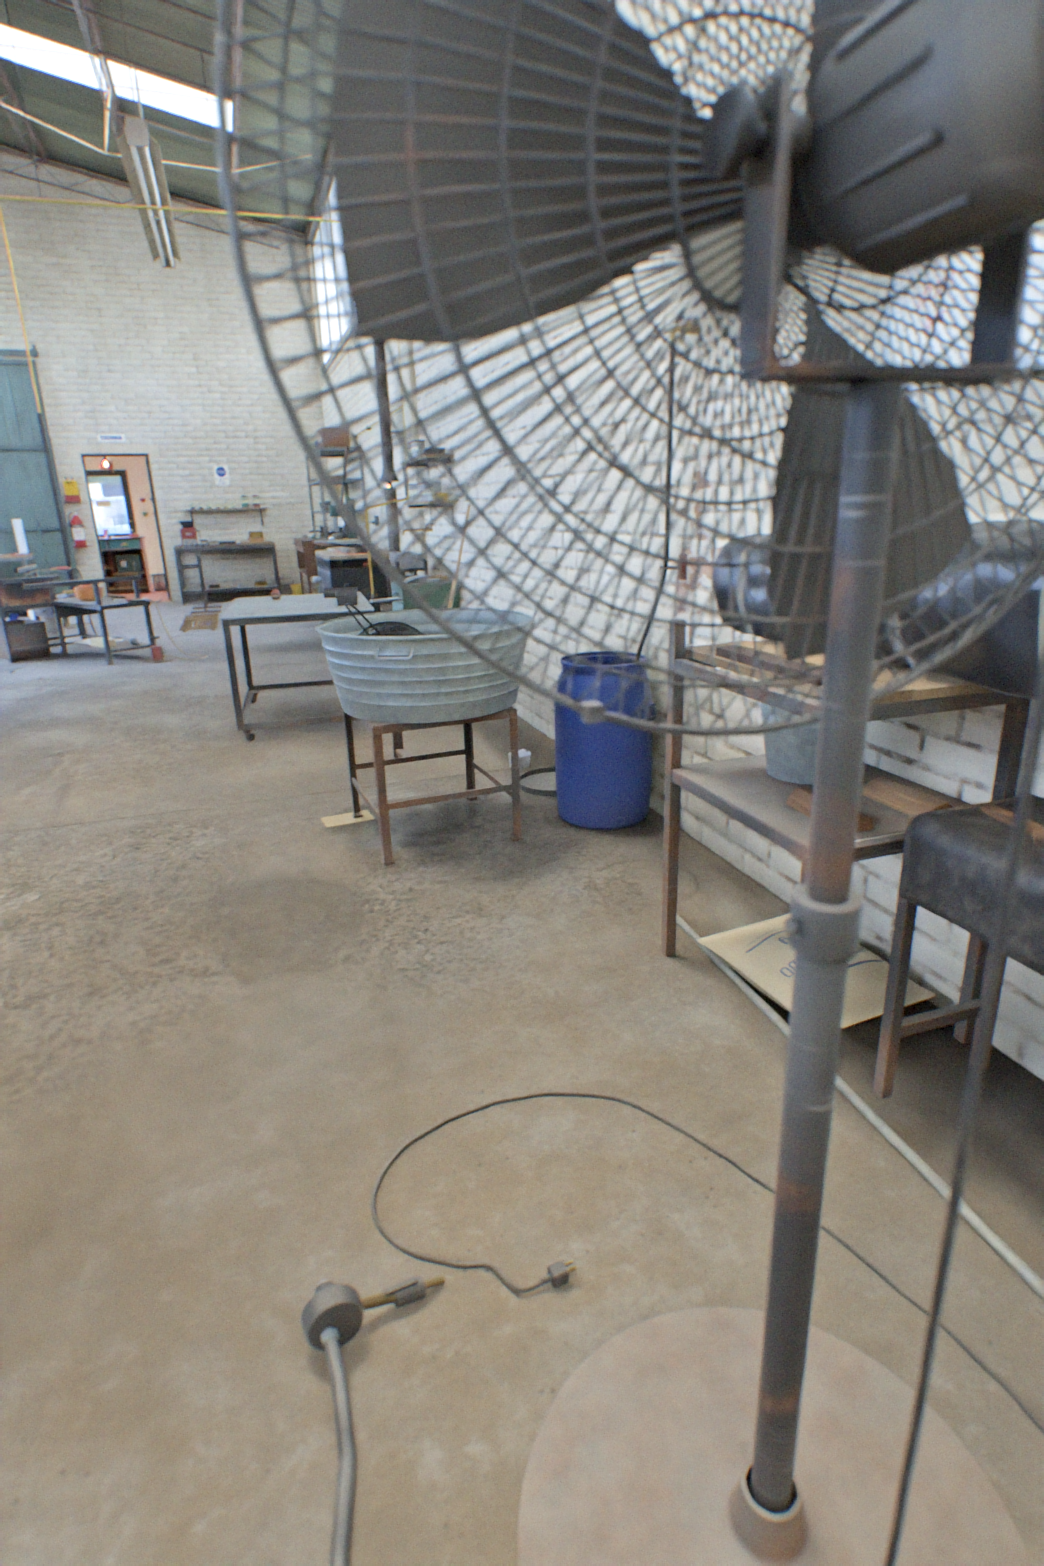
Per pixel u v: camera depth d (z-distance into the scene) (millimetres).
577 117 632
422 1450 1146
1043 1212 1494
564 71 615
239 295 11750
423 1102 1819
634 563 3368
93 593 7555
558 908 2675
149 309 11464
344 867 3032
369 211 632
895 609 764
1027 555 1383
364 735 4807
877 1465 1101
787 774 2051
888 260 574
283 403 645
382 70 593
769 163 548
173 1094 1868
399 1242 1473
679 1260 1421
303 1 6586
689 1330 1293
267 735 4872
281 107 621
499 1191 1576
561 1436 1151
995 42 426
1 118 9736
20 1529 1071
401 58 592
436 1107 1802
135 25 7204
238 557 12742
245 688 6208
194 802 3769
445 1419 1185
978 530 1545
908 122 476
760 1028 2038
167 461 12070
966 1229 1464
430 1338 1301
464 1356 1272
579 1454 1127
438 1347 1287
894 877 2178
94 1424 1192
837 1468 1097
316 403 12459
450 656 2797
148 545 16285
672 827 2245
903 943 1667
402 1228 1502
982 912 1435
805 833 1742
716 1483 1076
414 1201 1559
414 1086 1870
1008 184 462
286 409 647
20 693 6276
